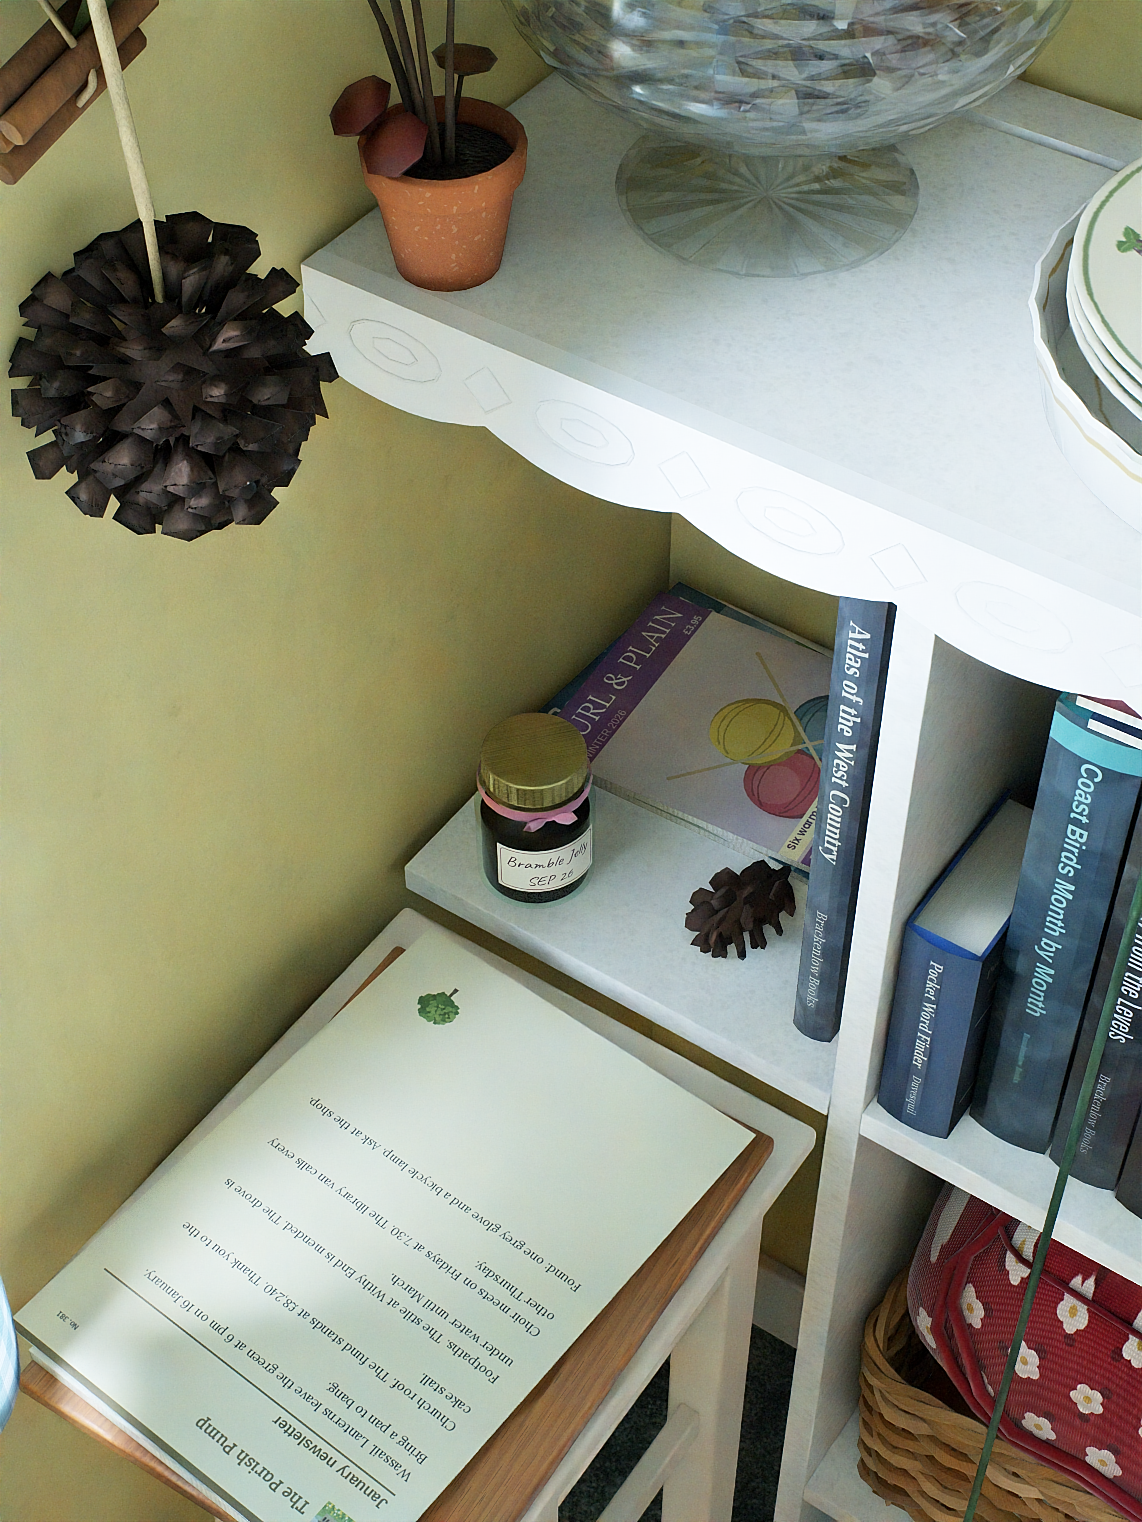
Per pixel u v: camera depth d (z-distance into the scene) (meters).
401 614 1.172
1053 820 0.978
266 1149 1.129
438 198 0.905
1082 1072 1.074
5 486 0.872
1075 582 0.830
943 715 0.972
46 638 0.933
